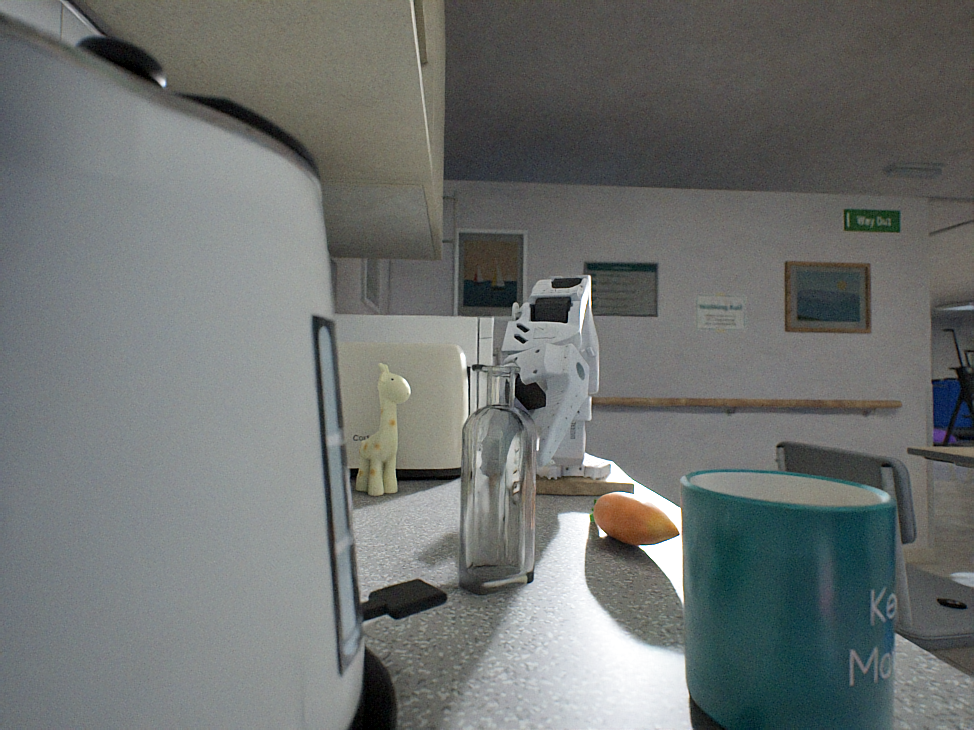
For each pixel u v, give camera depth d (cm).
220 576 12.4
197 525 12.2
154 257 12.3
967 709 22.5
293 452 14.6
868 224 296.5
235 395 13.2
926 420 295.0
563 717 21.6
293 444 14.6
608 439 283.9
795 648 19.0
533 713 21.8
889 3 200.2
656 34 219.9
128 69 15.6
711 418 287.7
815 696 18.8
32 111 10.8
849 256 295.6
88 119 11.5
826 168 355.0
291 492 14.4
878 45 225.1
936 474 578.8
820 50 229.0
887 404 285.2
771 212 293.7
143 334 11.9
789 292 291.1
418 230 122.1
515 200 285.2
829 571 18.7
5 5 40.8
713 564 21.0
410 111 67.5
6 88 10.5
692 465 286.2
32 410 10.7
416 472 70.1
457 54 235.4
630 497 43.8
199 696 11.8
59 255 11.2
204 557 12.2
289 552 14.1
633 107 279.0
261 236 14.4
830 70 243.6
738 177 372.7
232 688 12.3
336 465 16.7
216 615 12.2
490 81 256.4
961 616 123.0
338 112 68.0
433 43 92.3
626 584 35.7
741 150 329.1
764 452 288.9
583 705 22.4
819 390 291.9
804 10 204.6
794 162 346.0
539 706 22.3
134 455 11.5
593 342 61.4
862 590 18.8
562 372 38.8
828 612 18.7
